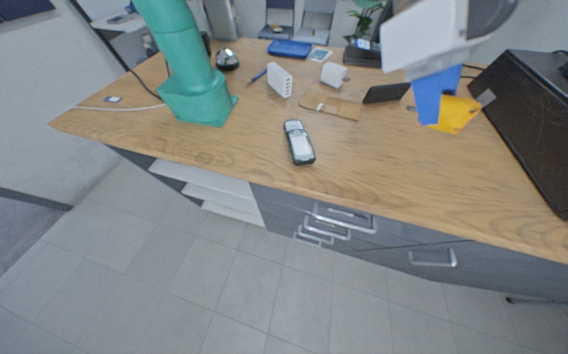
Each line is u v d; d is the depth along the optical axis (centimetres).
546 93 29.5
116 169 138.5
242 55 58.4
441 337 80.8
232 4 202.6
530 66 32.8
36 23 87.7
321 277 94.9
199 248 103.9
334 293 90.8
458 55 17.5
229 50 50.0
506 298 88.9
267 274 95.9
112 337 81.3
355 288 92.0
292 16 207.8
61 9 94.6
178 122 38.3
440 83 16.2
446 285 92.6
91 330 82.8
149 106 41.8
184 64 28.3
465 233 25.2
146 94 44.8
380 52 50.1
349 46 50.8
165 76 50.3
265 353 78.0
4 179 89.2
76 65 105.4
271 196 40.4
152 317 85.5
